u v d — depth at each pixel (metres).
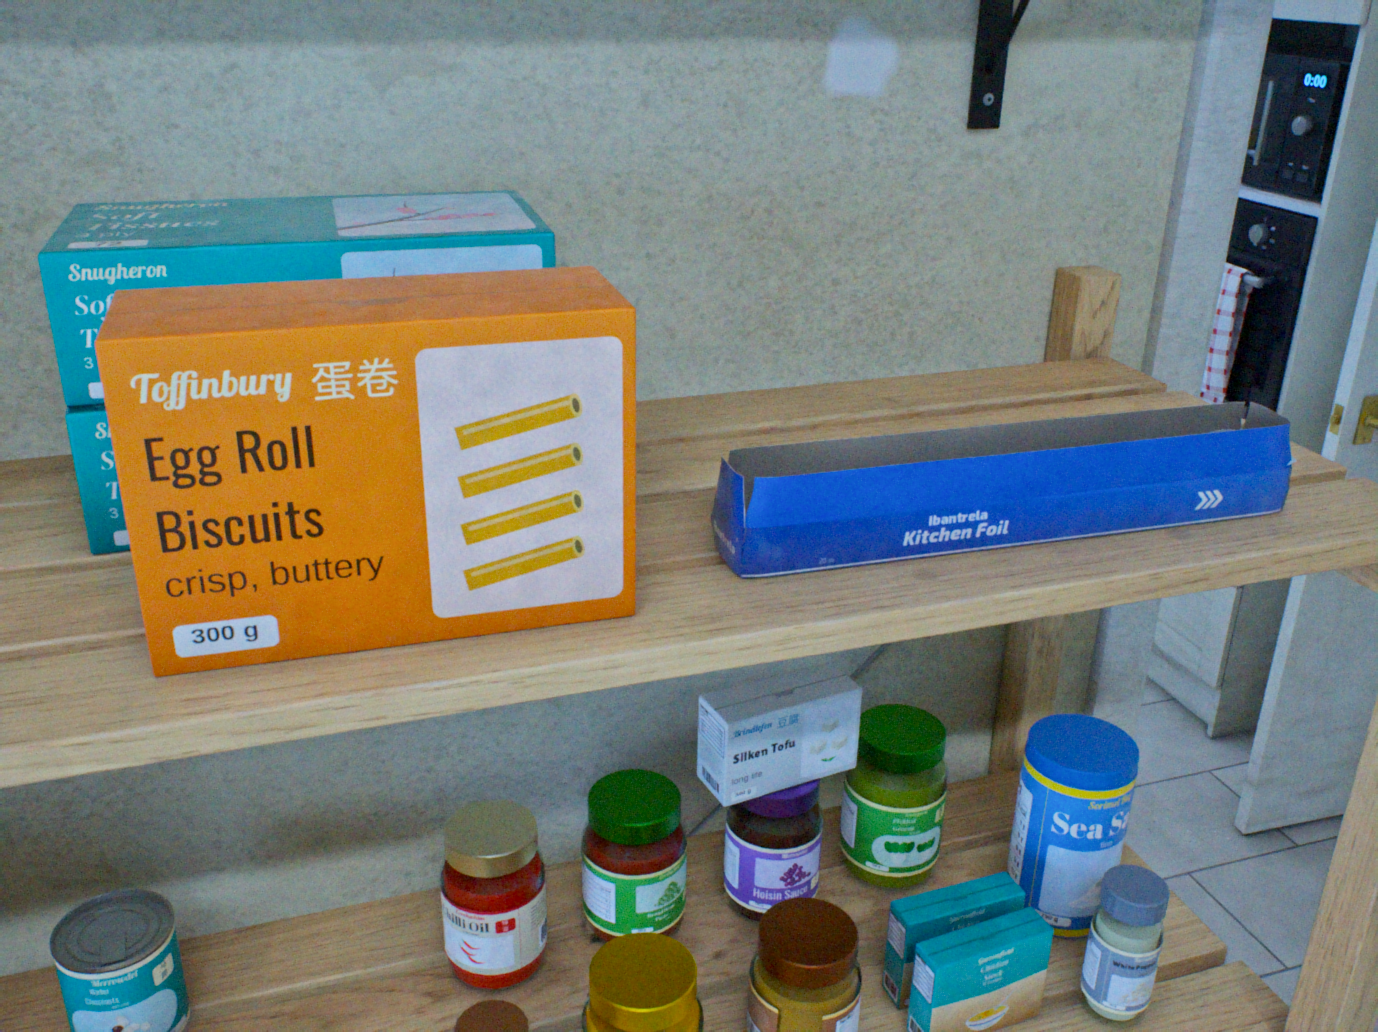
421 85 0.753
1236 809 3.005
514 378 0.508
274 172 0.746
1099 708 1.120
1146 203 0.949
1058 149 0.908
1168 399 0.856
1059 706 1.126
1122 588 0.617
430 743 0.932
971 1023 0.807
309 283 0.537
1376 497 0.708
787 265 0.875
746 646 0.558
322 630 0.527
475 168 0.782
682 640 0.550
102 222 0.622
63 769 0.478
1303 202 2.806
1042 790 0.863
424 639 0.542
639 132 0.806
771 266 0.871
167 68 0.707
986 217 0.910
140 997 0.767
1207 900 2.715
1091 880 0.876
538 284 0.542
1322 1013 0.776
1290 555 0.646
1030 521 0.636
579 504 0.538
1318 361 2.885
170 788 0.879
